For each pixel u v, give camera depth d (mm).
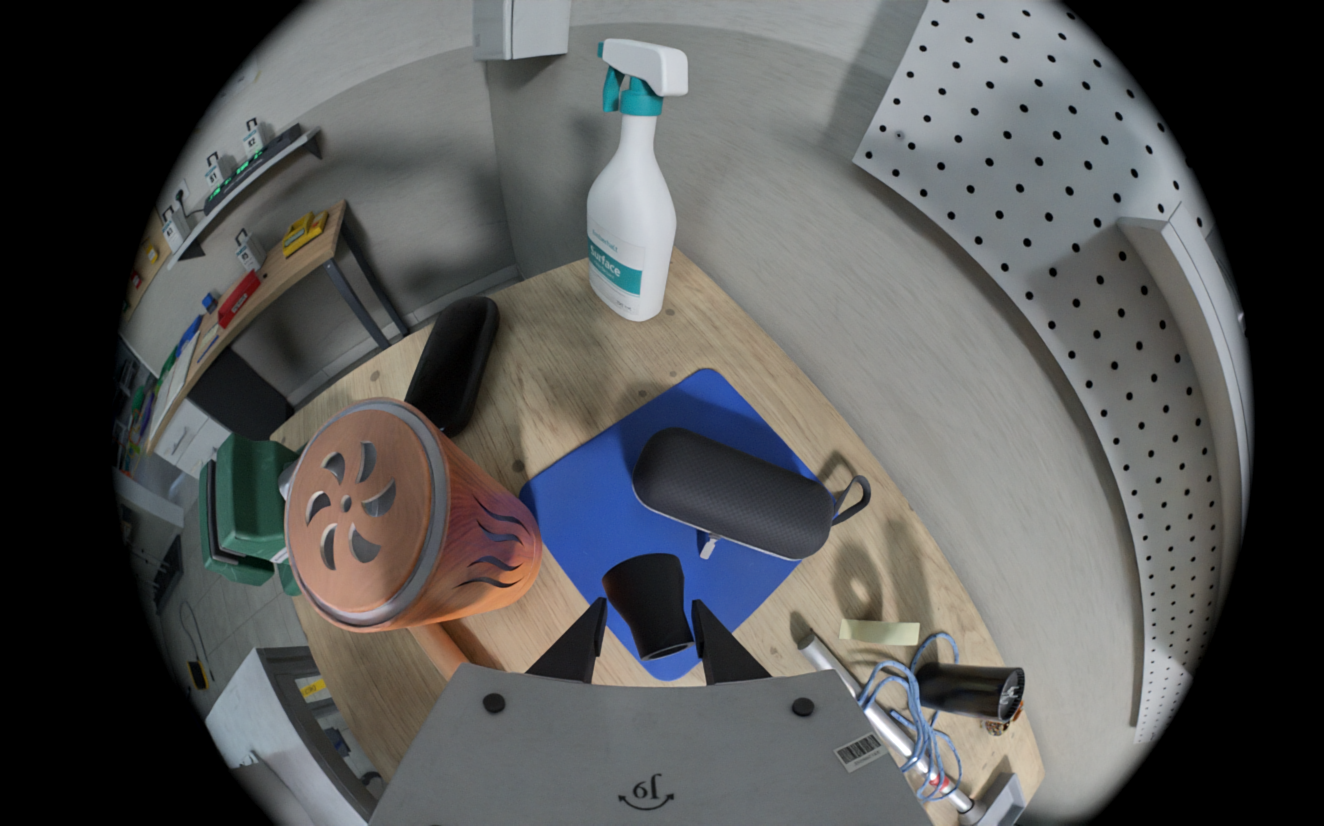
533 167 712
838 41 124
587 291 363
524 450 270
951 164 127
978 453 231
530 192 827
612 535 252
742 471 238
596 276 332
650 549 252
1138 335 64
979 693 145
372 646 163
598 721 60
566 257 843
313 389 1038
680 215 403
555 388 301
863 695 197
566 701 65
